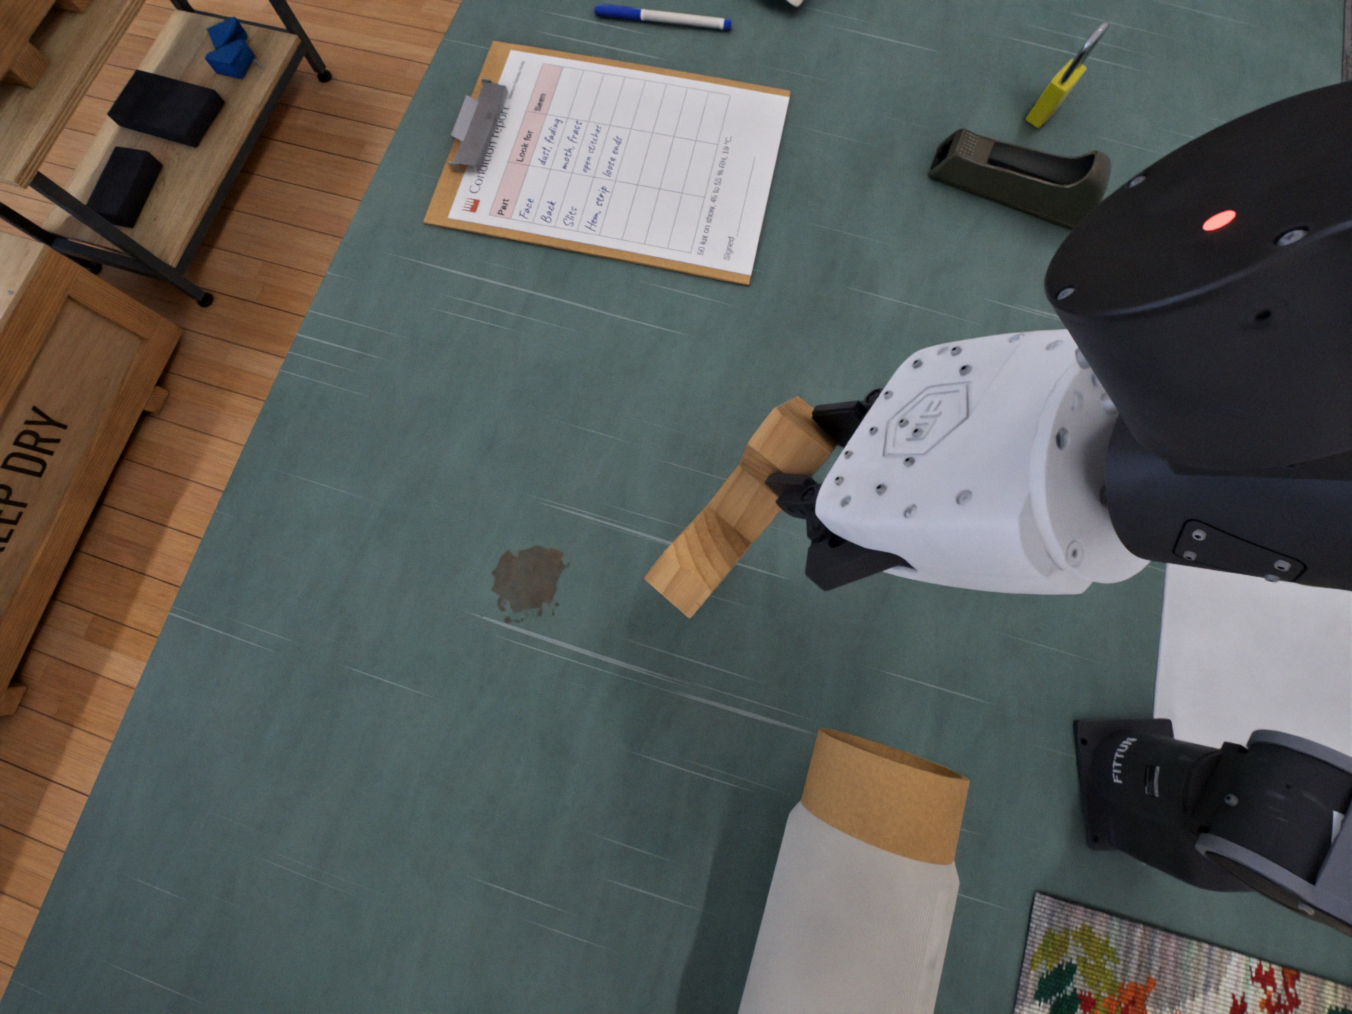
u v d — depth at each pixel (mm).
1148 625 453
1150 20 583
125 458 1441
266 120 1532
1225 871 324
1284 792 300
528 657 454
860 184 542
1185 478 138
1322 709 437
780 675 449
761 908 414
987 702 443
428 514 479
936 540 194
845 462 249
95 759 1286
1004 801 427
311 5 1753
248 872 422
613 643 456
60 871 423
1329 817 285
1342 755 293
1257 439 107
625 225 531
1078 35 580
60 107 1070
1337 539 115
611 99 563
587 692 448
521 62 574
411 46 1710
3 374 1114
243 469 490
